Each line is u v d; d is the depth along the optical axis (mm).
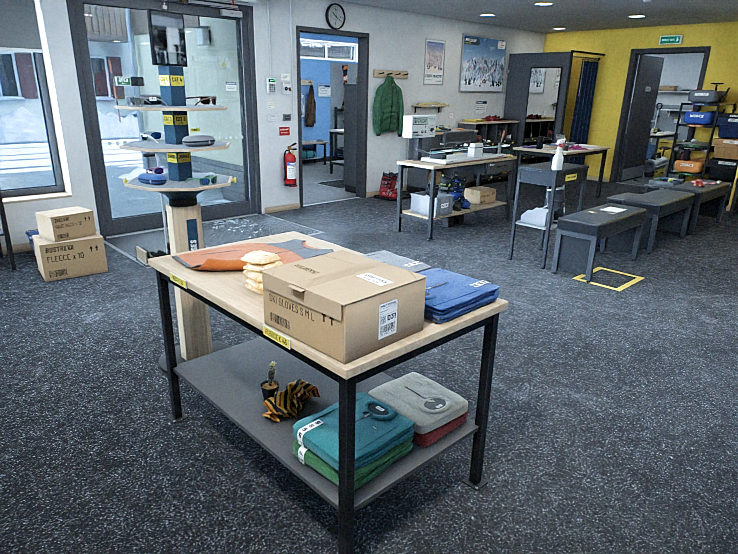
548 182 4603
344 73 11067
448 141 5905
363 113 7405
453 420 2032
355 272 1631
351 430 1532
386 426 1859
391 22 7299
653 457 2343
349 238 5663
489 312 1843
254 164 6462
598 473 2237
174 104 2604
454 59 8335
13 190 5007
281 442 1955
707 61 8104
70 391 2756
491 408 2681
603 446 2409
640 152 9865
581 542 1892
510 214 6914
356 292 1473
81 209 4447
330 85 11121
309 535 1899
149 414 2577
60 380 2856
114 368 2987
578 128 9312
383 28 7231
